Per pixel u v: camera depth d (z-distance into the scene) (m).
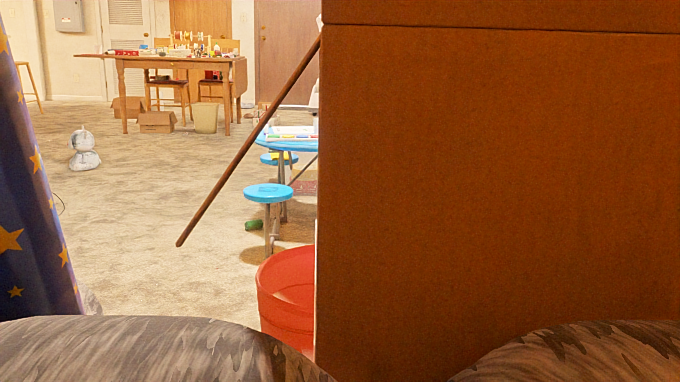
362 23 0.252
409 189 0.273
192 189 3.594
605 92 0.264
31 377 0.157
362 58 0.256
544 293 0.291
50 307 0.249
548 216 0.280
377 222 0.277
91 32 7.774
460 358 0.299
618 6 0.253
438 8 0.251
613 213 0.280
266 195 2.349
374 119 0.263
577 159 0.272
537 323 0.295
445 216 0.278
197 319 0.192
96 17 7.712
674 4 0.253
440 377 0.302
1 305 0.236
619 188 0.277
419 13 0.251
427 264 0.284
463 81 0.260
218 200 3.372
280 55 7.951
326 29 0.252
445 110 0.263
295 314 1.033
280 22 7.832
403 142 0.267
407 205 0.275
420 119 0.264
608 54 0.259
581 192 0.277
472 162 0.271
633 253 0.287
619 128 0.269
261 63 7.970
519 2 0.251
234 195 3.487
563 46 0.258
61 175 3.848
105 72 7.923
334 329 0.292
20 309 0.240
